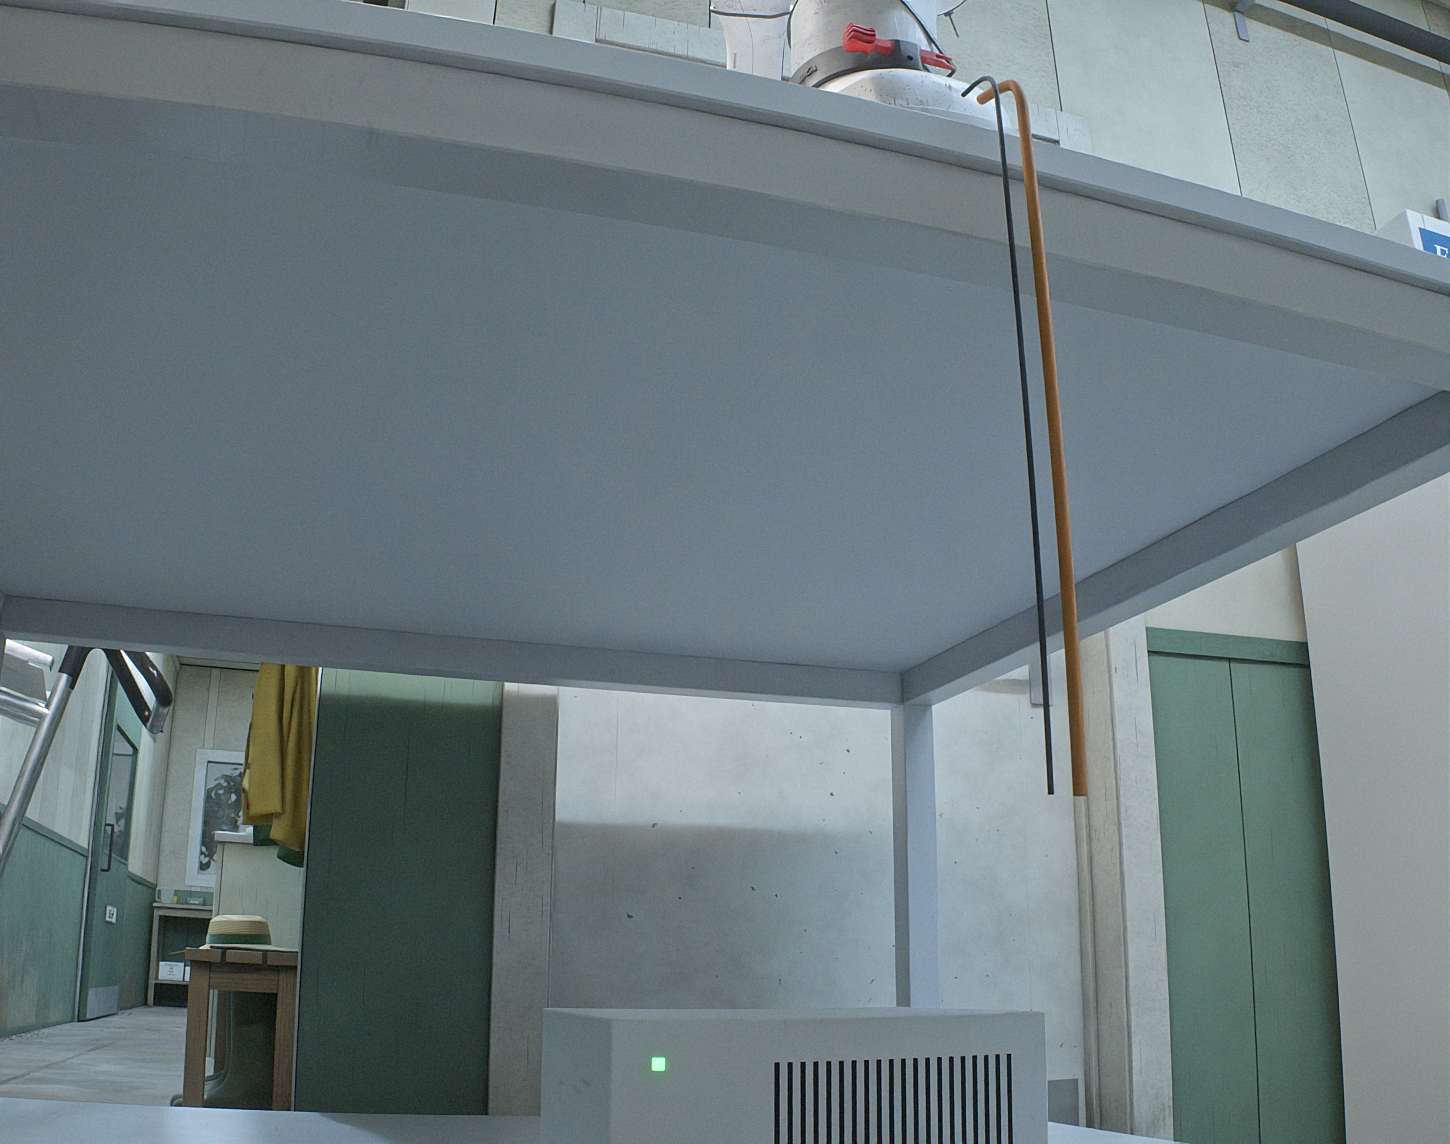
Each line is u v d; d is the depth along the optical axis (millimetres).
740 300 903
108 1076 4059
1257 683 2356
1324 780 2271
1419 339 838
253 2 618
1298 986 2204
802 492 1261
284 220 794
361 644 1744
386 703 1856
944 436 1129
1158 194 777
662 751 2080
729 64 1397
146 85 597
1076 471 1203
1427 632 2066
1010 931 2179
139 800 9353
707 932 2019
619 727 2069
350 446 1149
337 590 1581
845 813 2147
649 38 2321
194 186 752
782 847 2097
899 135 723
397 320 926
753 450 1162
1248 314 808
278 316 915
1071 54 2680
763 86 702
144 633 1653
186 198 764
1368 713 2182
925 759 1963
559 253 841
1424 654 2068
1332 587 2303
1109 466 1190
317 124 623
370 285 876
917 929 1882
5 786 5254
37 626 1609
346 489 1251
